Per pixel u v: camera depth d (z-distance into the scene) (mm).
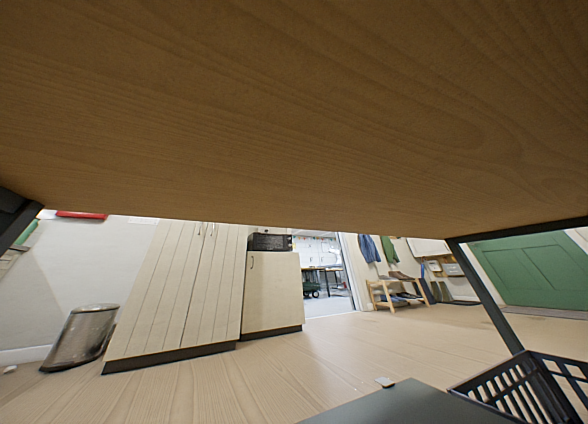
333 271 6755
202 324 1176
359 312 2217
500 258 2449
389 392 359
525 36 124
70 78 139
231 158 239
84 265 1481
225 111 171
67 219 1599
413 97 165
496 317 698
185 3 104
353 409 318
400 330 1473
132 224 1777
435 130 204
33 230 1435
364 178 302
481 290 750
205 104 164
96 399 743
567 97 170
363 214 485
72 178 270
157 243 1324
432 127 200
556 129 210
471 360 943
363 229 650
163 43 121
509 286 2329
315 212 455
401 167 274
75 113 167
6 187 287
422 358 985
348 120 187
